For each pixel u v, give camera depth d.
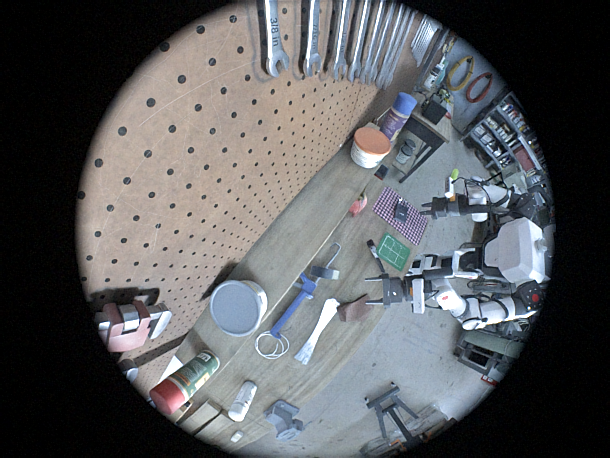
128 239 0.071
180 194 0.105
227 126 0.104
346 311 0.540
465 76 1.359
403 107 0.302
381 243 0.659
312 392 0.459
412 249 0.662
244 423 0.359
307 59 0.095
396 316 1.397
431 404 0.983
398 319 1.388
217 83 0.068
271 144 0.172
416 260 1.109
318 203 0.397
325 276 0.521
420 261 1.052
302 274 0.578
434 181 1.925
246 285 0.258
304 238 0.371
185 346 0.266
